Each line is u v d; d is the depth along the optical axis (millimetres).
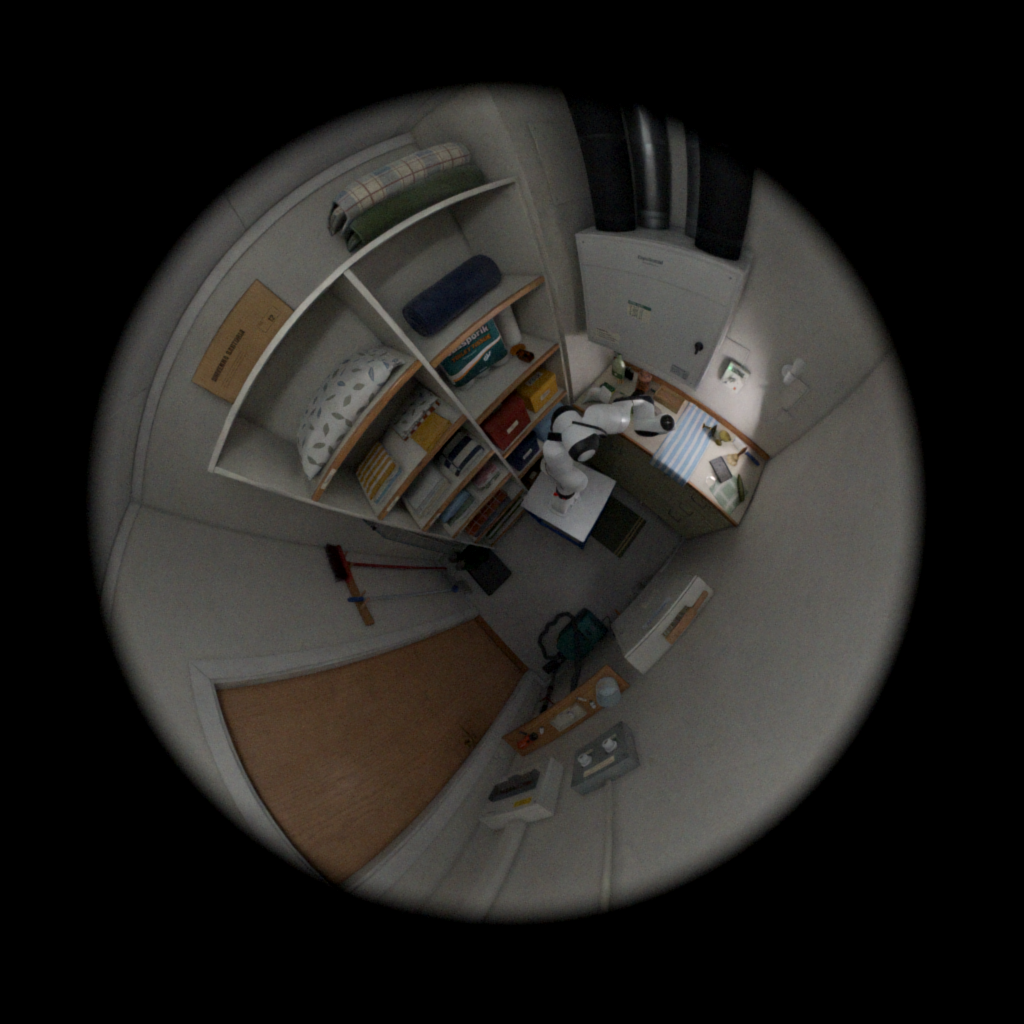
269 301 230
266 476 465
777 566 421
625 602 1678
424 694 946
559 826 231
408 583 1644
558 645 1583
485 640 1869
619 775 317
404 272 580
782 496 560
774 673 209
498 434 1152
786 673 177
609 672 787
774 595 369
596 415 667
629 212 300
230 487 555
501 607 2023
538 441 1615
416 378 956
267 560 739
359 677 764
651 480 1360
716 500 919
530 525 2149
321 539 1129
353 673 758
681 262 319
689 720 333
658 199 229
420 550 2032
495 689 1354
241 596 502
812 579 246
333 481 806
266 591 632
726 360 679
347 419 574
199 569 372
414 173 161
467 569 2057
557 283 635
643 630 844
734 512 863
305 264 322
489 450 1176
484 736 884
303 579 871
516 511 2105
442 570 2260
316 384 661
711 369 796
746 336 497
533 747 758
